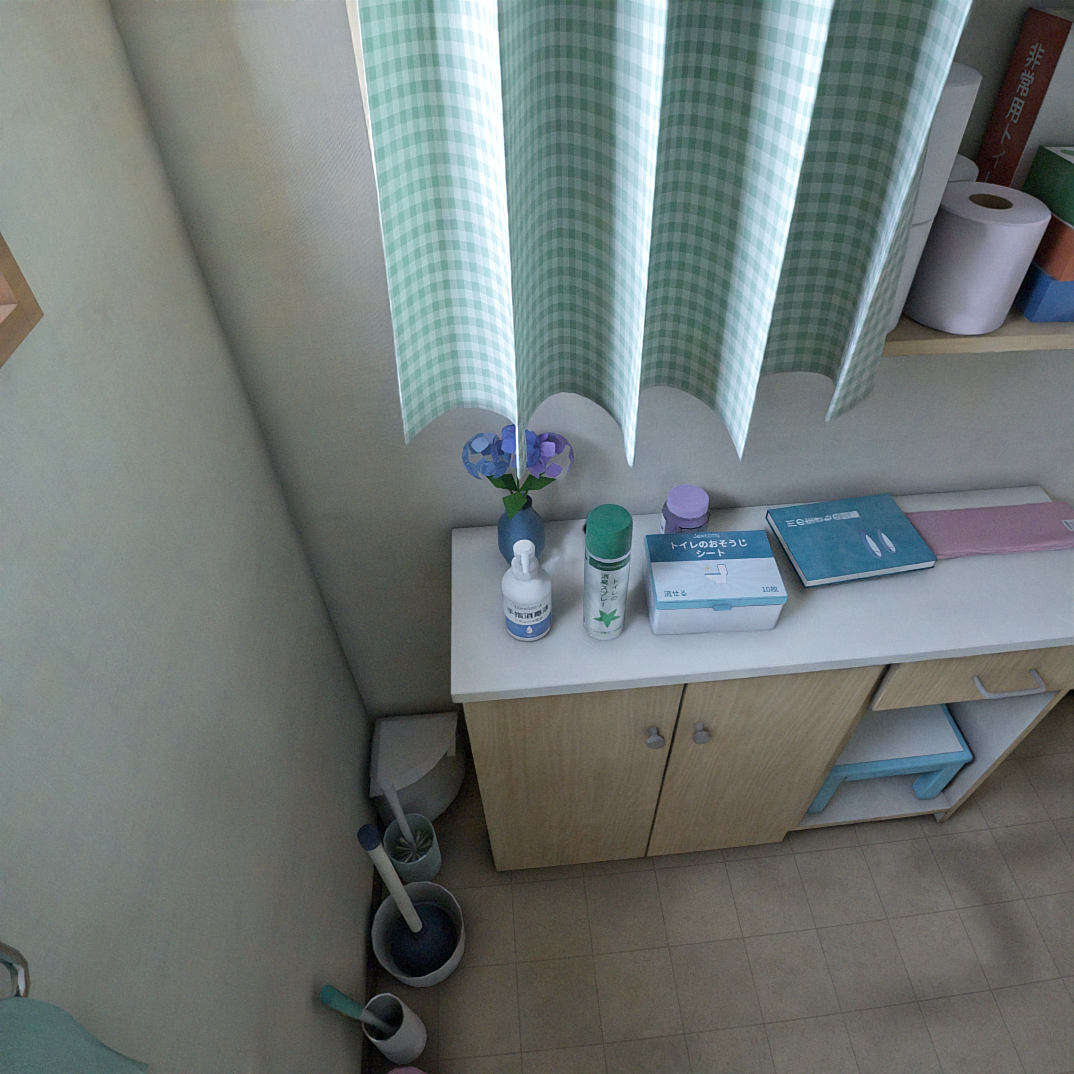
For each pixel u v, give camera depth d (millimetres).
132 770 629
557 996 1425
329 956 1166
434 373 668
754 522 1223
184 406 795
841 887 1562
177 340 787
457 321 650
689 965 1460
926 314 756
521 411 592
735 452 1161
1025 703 1332
